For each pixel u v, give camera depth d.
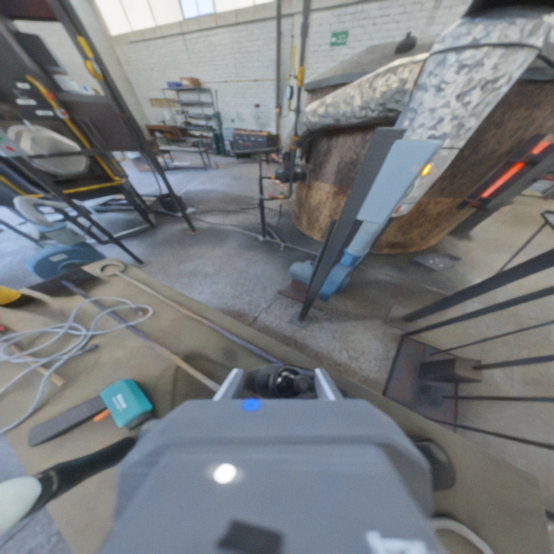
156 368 0.385
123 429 0.309
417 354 1.042
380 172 0.302
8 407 0.327
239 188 3.462
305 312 1.029
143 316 0.482
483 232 2.342
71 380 0.363
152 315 0.485
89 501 0.251
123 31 5.014
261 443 0.068
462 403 0.891
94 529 0.234
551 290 0.530
